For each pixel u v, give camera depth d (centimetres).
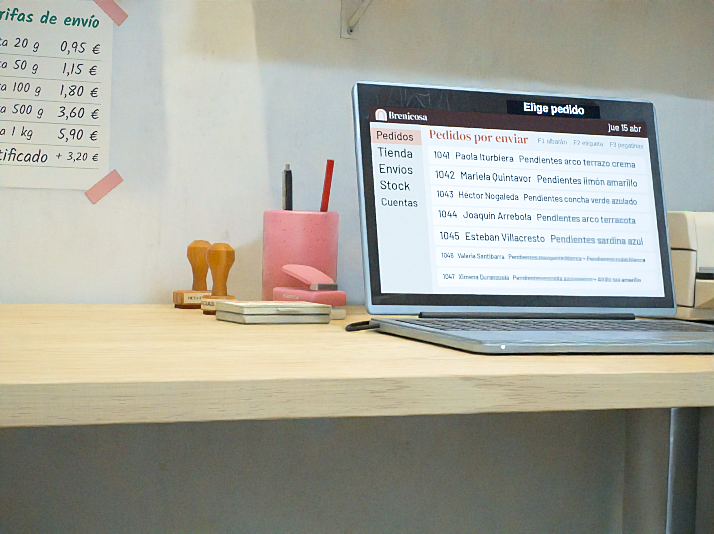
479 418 184.0
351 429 176.7
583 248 149.2
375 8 175.5
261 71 169.9
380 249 141.2
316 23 172.5
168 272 166.4
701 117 195.9
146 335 126.9
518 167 148.4
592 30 188.2
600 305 148.6
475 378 106.6
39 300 160.5
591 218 150.3
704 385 115.2
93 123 162.0
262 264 163.8
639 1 191.0
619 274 150.1
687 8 194.2
